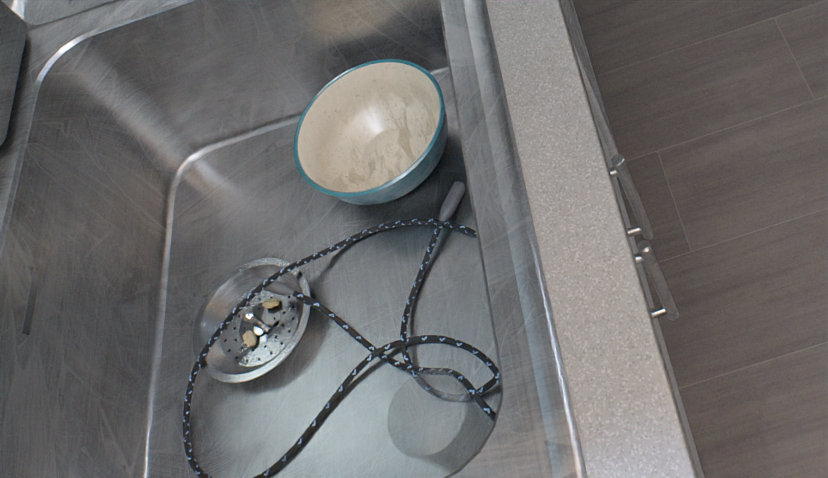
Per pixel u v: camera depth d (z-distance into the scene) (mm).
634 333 555
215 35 881
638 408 528
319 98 905
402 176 820
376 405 762
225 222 917
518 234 611
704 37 1798
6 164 769
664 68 1775
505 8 747
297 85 949
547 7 737
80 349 756
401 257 844
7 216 735
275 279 822
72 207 809
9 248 723
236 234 904
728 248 1517
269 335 823
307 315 810
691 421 1364
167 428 794
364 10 897
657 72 1773
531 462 521
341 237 873
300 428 766
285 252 877
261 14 875
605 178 627
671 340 1446
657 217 1583
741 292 1466
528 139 662
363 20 905
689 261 1520
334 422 762
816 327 1405
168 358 836
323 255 852
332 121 919
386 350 782
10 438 659
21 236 740
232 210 924
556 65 698
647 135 1690
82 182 834
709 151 1639
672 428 517
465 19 746
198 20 865
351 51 931
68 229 794
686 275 1506
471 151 664
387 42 932
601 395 537
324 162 897
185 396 794
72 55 854
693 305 1472
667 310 918
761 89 1693
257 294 852
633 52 1817
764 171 1588
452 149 905
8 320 696
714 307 1462
